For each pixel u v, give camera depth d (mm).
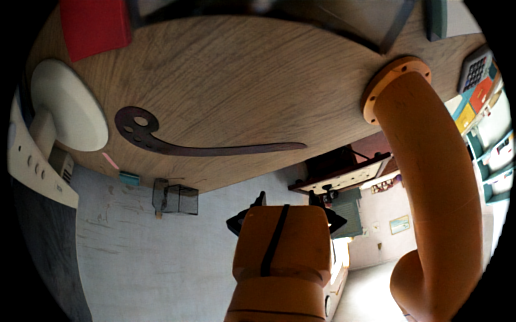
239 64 112
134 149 200
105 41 51
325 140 241
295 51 104
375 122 184
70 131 93
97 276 145
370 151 2267
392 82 113
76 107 77
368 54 99
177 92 126
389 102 120
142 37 69
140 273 267
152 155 225
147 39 72
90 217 214
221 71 115
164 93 123
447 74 83
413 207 96
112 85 94
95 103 96
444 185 60
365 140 1868
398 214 2688
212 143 216
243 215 206
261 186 990
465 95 350
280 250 116
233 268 108
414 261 94
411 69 93
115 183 322
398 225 2572
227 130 192
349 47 96
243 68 116
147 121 152
